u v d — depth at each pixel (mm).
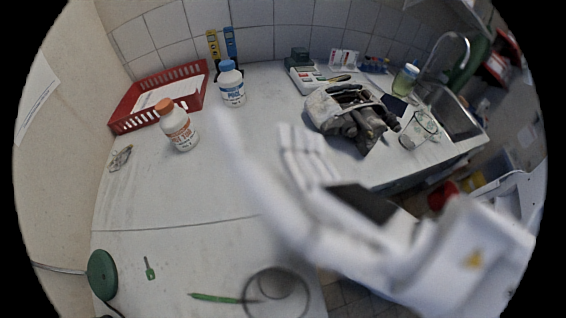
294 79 456
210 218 263
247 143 347
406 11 367
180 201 275
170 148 340
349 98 372
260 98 430
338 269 61
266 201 70
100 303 129
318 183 144
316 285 209
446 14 308
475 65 445
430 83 620
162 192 283
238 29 423
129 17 238
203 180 300
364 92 363
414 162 330
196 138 336
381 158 334
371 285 581
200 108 398
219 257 229
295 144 168
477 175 1091
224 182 299
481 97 912
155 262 211
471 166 1268
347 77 494
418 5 323
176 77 510
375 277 73
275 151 337
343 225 95
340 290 855
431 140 375
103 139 310
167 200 275
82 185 218
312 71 452
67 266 103
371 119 294
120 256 202
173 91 453
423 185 1100
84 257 164
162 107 234
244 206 276
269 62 556
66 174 169
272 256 234
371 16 413
